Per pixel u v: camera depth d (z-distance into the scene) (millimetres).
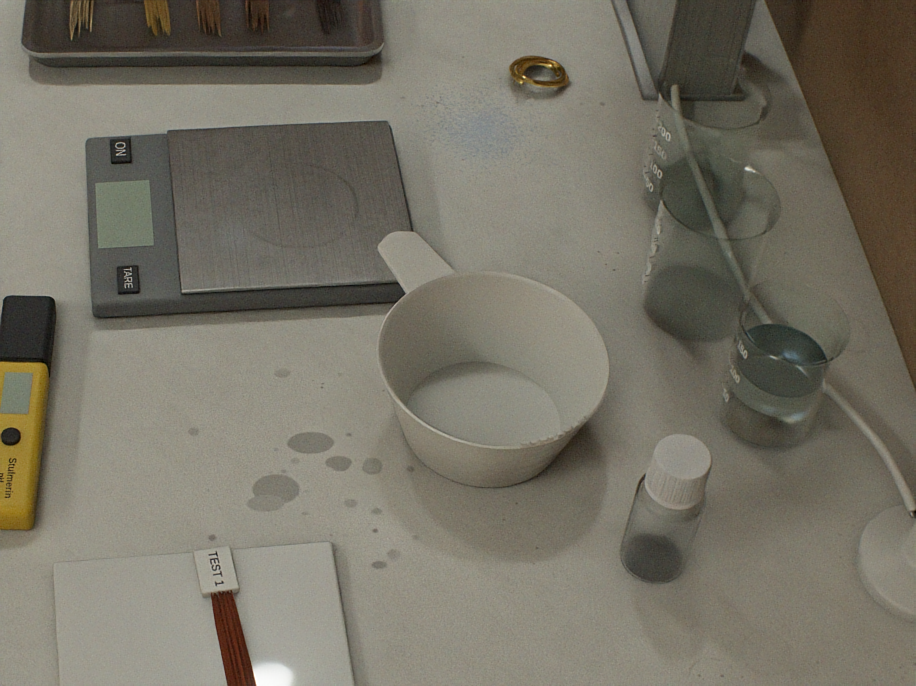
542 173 1192
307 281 1094
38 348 1052
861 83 1146
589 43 1283
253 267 1100
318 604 962
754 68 1274
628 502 1020
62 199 1162
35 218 1150
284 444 1039
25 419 1019
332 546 995
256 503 1012
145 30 1271
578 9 1309
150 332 1091
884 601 973
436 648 954
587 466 1035
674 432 1053
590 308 1115
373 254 1110
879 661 954
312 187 1146
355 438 1043
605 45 1282
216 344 1086
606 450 1043
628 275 1134
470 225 1158
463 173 1189
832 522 1014
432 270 1052
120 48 1227
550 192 1180
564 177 1190
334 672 935
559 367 1053
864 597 981
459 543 998
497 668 947
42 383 1037
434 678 942
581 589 981
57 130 1205
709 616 971
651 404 1067
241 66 1252
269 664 937
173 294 1089
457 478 1018
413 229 1154
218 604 956
